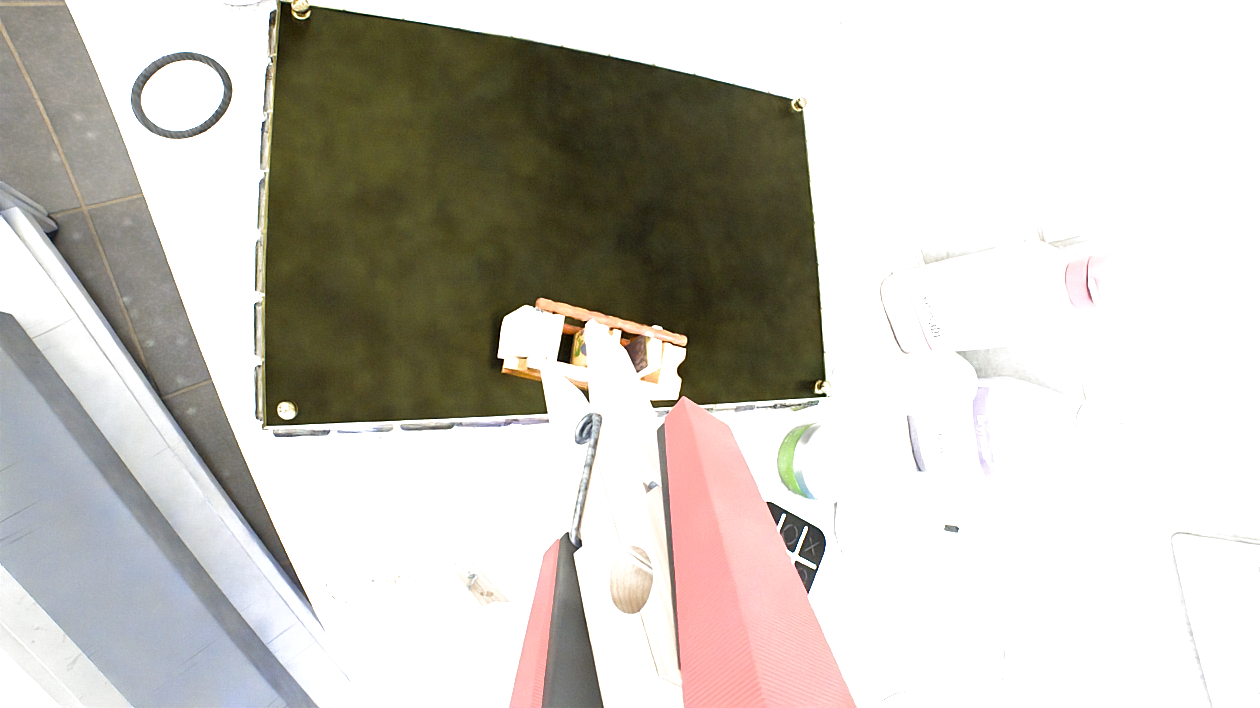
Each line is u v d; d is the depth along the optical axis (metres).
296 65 0.250
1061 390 0.404
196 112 0.256
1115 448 0.332
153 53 0.249
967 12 0.364
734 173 0.354
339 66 0.259
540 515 0.319
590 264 0.309
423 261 0.272
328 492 0.273
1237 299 0.299
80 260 0.867
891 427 0.440
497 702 0.300
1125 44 0.301
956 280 0.382
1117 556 0.405
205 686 0.707
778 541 0.052
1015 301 0.352
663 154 0.333
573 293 0.304
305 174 0.251
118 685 0.666
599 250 0.312
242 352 0.260
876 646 0.421
